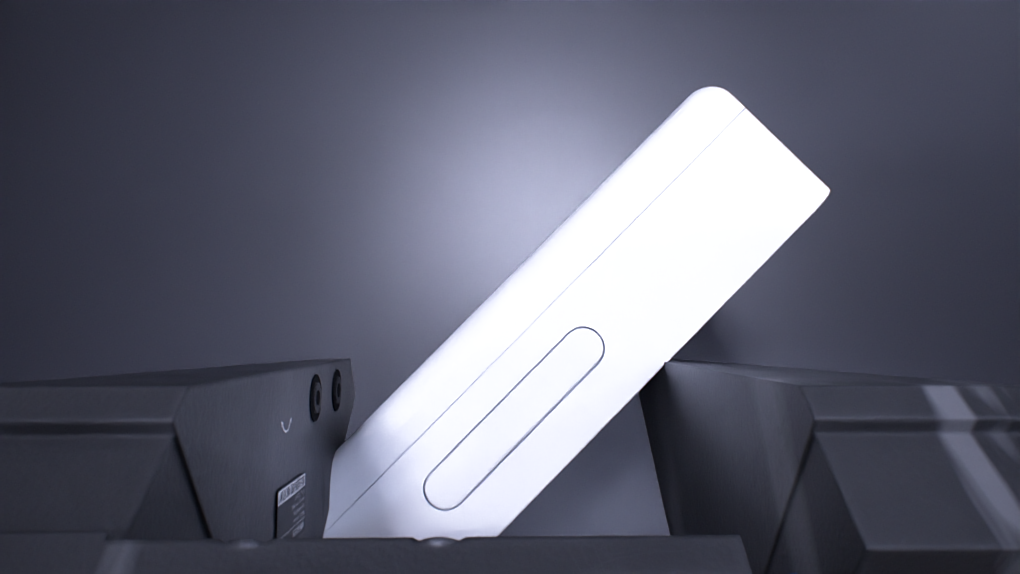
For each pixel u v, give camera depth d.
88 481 0.074
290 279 0.330
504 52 0.331
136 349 0.333
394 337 0.323
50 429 0.078
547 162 0.325
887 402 0.082
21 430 0.078
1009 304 0.302
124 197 0.341
